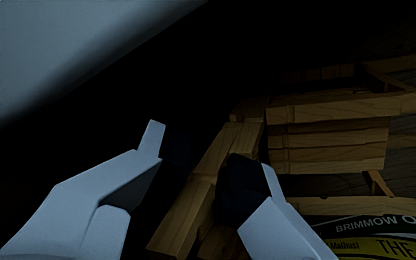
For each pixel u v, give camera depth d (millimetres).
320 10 155
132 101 198
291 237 57
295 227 57
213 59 190
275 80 171
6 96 57
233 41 179
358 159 147
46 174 93
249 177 66
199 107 213
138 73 213
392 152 186
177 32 187
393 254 171
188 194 73
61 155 104
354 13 151
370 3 147
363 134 138
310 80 172
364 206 127
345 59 165
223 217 69
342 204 130
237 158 72
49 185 90
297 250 56
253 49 178
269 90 155
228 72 191
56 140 286
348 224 213
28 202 82
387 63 154
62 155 105
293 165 160
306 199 139
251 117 118
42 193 87
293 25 164
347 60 165
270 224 62
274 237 61
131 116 193
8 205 79
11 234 75
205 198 71
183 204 70
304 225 59
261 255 64
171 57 198
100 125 132
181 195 73
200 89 204
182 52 194
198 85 203
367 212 128
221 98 203
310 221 241
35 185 88
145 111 198
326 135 144
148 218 104
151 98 204
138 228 98
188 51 192
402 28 149
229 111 207
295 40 168
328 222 230
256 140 99
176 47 193
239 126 111
